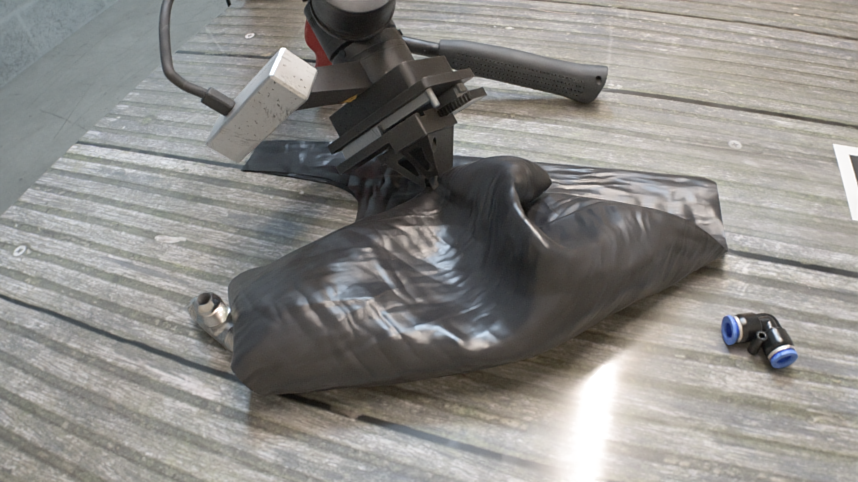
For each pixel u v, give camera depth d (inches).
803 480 11.06
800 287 14.43
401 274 13.98
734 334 13.06
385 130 16.11
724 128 19.17
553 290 11.99
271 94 12.07
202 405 13.60
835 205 16.30
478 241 14.33
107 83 89.30
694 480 11.40
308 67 12.41
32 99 89.01
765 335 12.80
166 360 14.57
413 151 16.15
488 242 13.91
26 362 14.79
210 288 16.17
